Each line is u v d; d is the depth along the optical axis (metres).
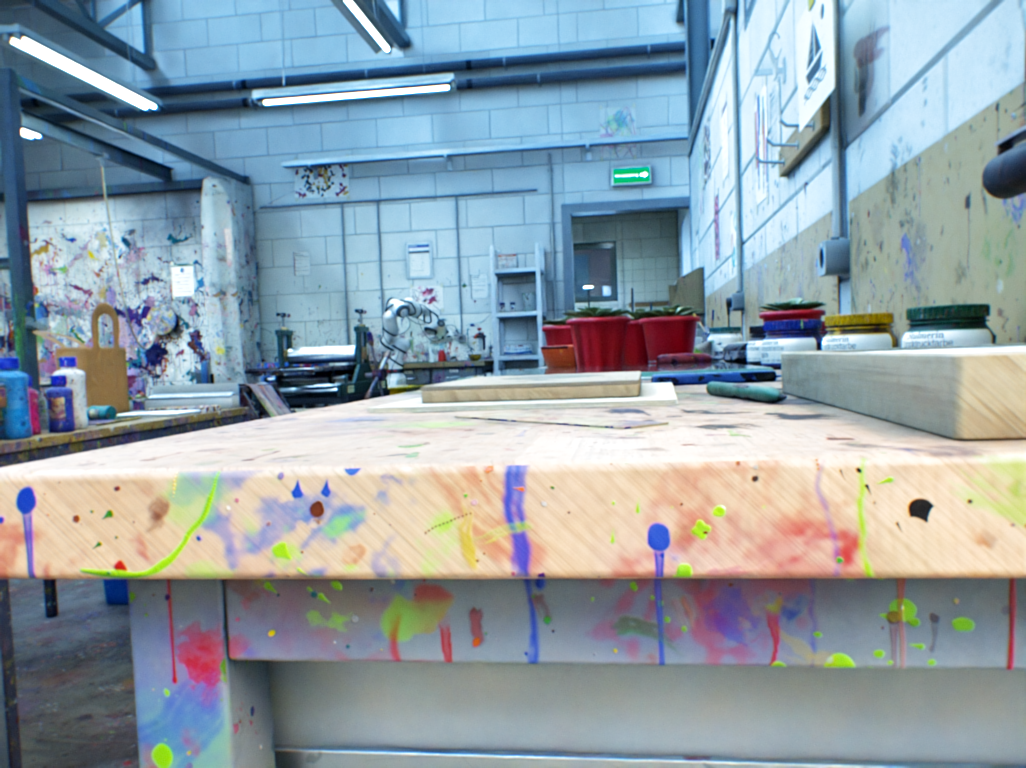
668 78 7.060
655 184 7.127
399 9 7.266
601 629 0.307
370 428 0.436
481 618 0.313
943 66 1.110
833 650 0.296
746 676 0.356
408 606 0.317
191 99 7.635
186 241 7.725
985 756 0.345
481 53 7.257
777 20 2.289
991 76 0.966
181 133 7.670
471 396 0.579
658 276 11.088
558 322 1.909
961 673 0.344
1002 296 0.943
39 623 2.984
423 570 0.284
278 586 0.323
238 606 0.326
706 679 0.358
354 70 7.311
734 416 0.425
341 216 7.495
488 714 0.372
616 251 11.146
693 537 0.271
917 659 0.293
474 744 0.374
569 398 0.569
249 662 0.347
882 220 1.378
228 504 0.292
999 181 0.769
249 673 0.347
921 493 0.261
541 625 0.310
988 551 0.259
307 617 0.322
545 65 7.190
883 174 1.382
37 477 0.302
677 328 1.637
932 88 1.150
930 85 1.157
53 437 1.941
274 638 0.325
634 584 0.304
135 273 7.806
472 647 0.314
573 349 1.712
